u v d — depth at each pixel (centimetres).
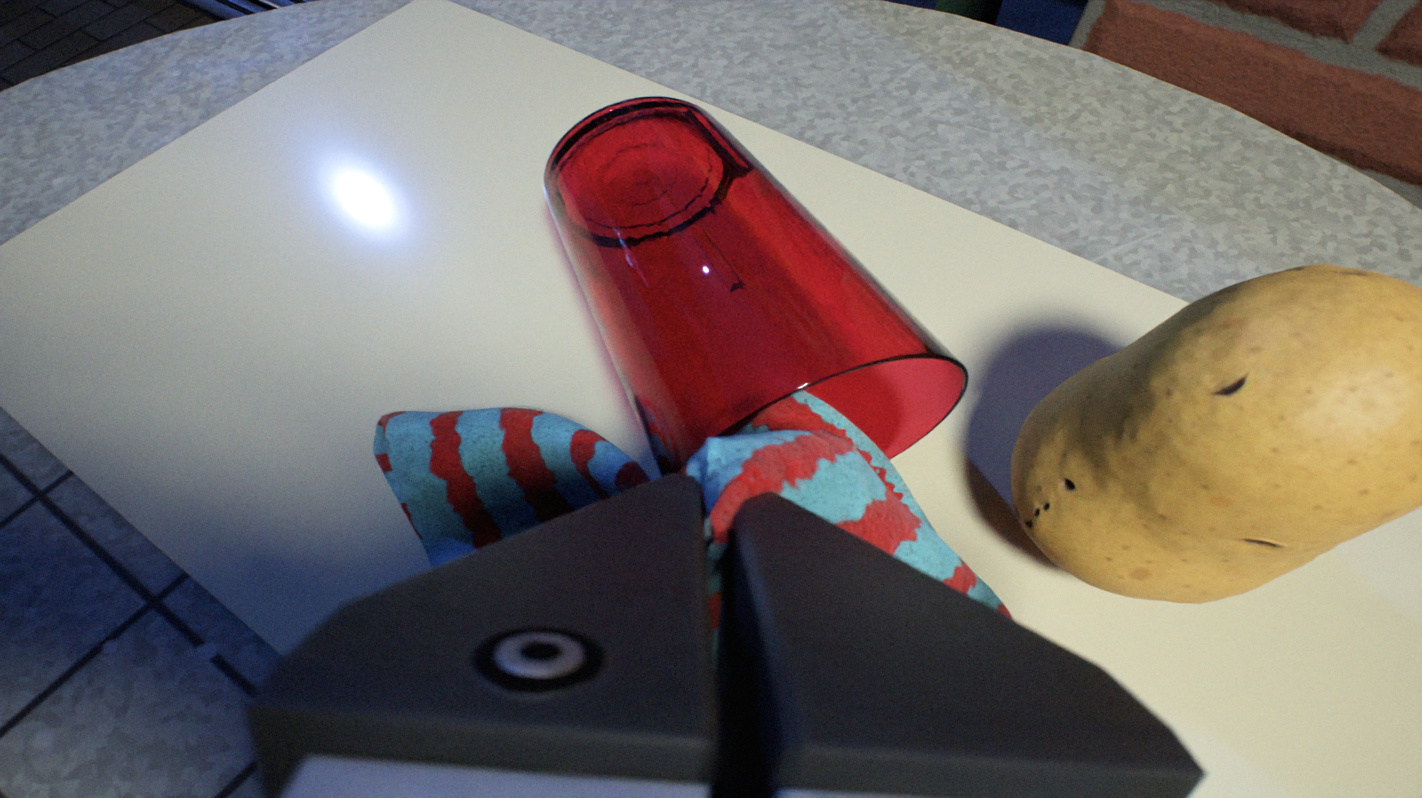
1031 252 24.8
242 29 33.1
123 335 24.1
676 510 8.4
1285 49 35.5
